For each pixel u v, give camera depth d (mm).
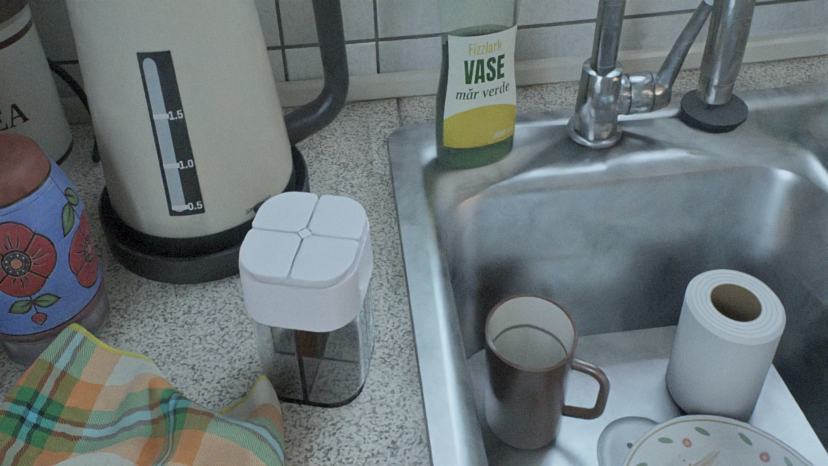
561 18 760
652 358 726
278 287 427
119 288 571
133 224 567
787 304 691
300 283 430
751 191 675
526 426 631
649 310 737
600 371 604
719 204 681
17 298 476
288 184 609
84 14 492
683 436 639
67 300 497
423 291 558
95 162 688
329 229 454
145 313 551
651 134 705
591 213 668
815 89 755
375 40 748
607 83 659
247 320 544
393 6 729
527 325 669
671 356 688
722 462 629
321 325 437
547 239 676
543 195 651
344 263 431
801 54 804
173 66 497
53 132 654
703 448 633
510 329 668
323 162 689
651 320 740
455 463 450
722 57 449
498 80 630
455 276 661
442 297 553
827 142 704
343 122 738
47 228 468
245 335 533
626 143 695
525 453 651
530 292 707
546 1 748
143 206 551
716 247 707
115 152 539
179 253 568
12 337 497
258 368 511
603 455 646
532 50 775
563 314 638
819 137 711
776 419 671
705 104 718
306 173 636
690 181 664
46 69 644
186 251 567
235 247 580
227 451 418
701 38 795
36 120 634
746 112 707
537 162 676
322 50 595
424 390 490
